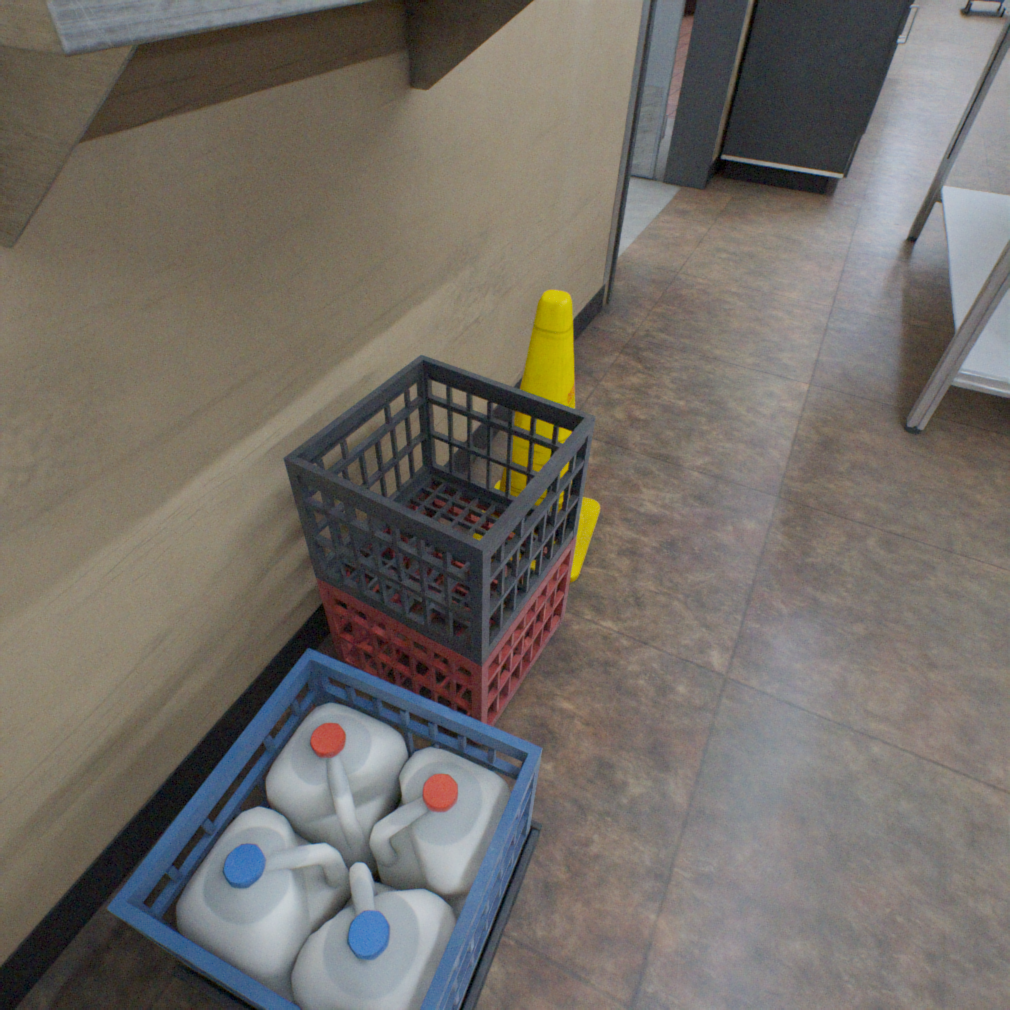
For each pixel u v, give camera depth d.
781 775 1.177
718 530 1.619
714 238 2.955
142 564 0.853
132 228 0.687
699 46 3.042
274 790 0.811
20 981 0.901
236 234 0.811
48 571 0.733
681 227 3.040
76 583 0.772
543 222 1.673
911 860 1.079
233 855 0.699
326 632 1.356
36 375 0.649
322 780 0.790
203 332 0.816
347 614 1.160
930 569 1.543
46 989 0.928
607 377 2.106
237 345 0.874
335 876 0.784
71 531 0.743
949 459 1.844
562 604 1.341
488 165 1.320
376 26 0.908
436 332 1.358
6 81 0.438
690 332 2.330
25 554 0.702
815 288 2.610
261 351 0.919
